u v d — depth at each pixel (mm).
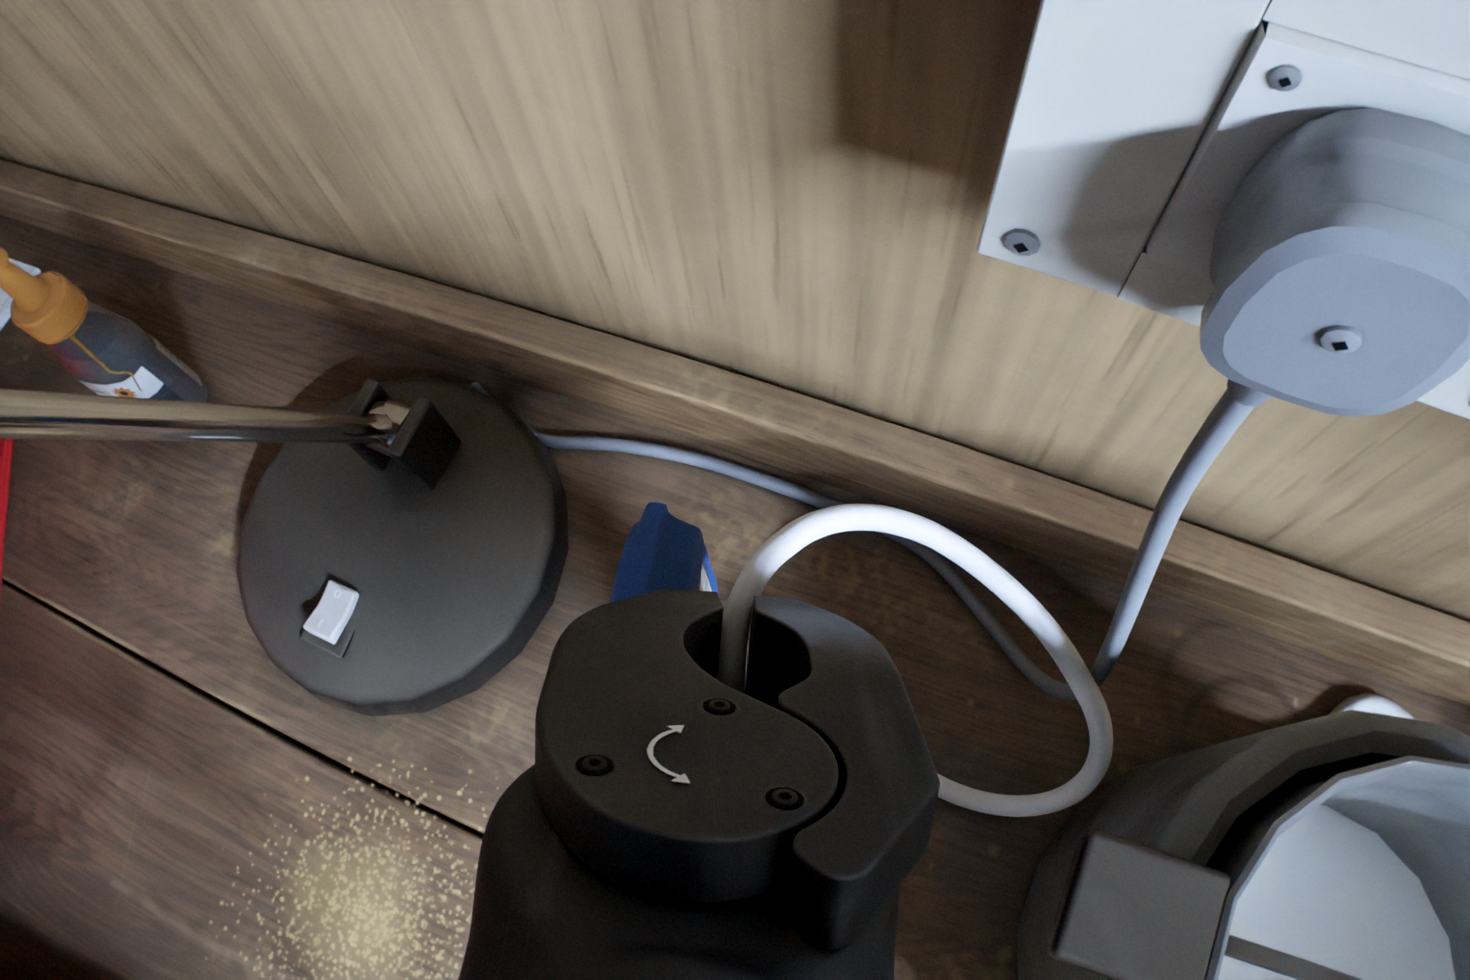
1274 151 116
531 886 118
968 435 338
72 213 427
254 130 324
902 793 128
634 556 254
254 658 370
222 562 387
